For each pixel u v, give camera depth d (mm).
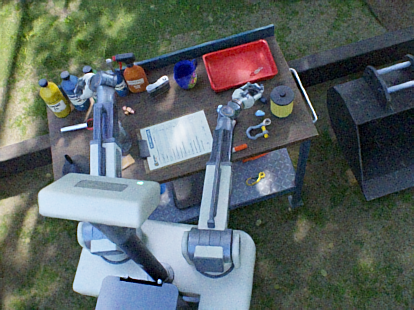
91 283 1519
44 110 3232
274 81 2105
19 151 2863
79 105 2098
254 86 1901
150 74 2200
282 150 2605
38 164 2988
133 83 2088
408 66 2482
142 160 1988
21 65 3454
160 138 2023
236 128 2012
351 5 3369
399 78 2539
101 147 1478
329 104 2781
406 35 2949
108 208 876
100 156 1466
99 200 878
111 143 1507
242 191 2516
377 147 2778
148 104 2121
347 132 2605
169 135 2025
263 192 2500
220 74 2152
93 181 968
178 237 1561
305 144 2051
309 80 3018
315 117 2148
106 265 1542
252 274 1491
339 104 2601
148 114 2095
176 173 1942
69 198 888
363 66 3049
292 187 2498
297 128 1980
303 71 2911
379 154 2750
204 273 1494
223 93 2104
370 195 2613
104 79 1594
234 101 1805
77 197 886
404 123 2830
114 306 1261
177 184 2573
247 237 1537
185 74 2150
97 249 1403
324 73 2994
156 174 1950
